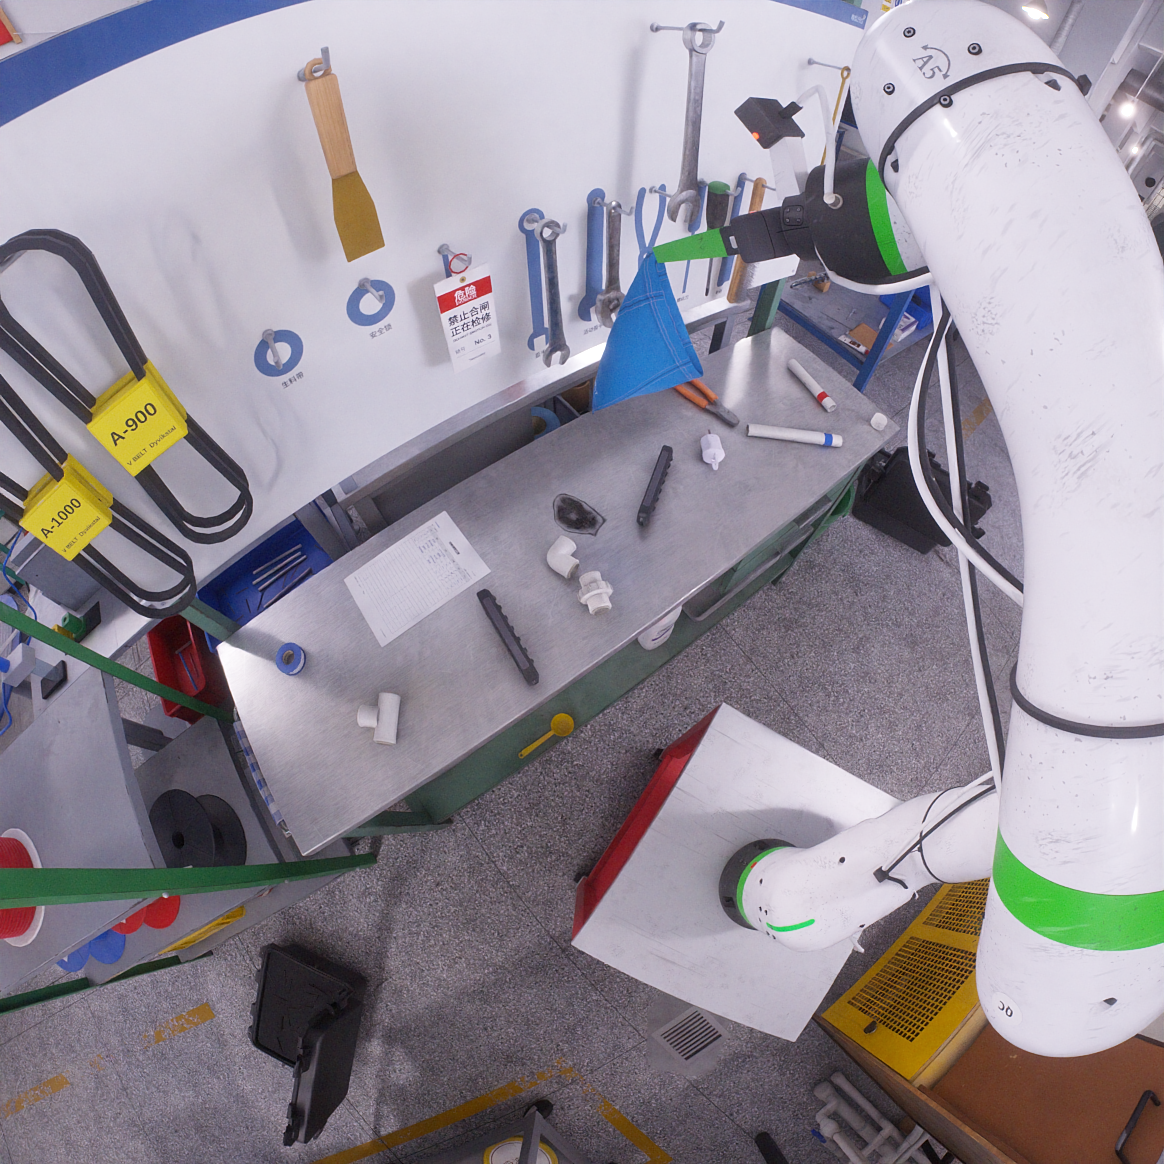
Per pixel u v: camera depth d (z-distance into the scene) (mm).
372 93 281
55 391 228
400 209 408
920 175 123
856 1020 826
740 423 943
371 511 1009
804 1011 564
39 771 487
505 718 694
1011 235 102
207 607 680
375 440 649
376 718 650
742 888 597
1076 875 112
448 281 482
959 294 139
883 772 1393
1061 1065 347
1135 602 101
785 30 387
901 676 1536
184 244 282
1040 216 91
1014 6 2038
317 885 1095
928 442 2026
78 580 698
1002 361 133
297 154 290
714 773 754
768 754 766
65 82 117
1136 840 93
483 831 1323
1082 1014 98
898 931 1150
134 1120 646
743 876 616
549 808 1360
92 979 572
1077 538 121
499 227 501
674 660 1562
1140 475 96
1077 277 91
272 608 756
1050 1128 273
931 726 1454
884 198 221
